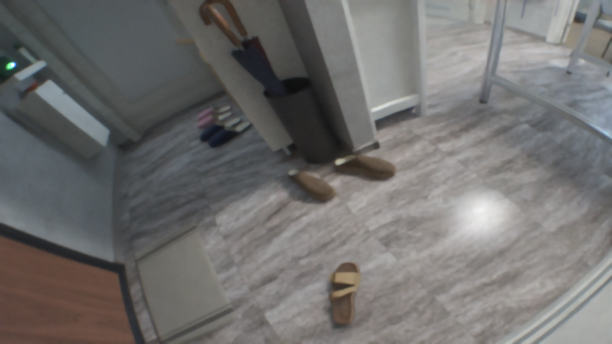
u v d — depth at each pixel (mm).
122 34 962
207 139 1394
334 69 734
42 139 763
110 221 1077
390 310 804
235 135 1379
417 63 986
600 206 918
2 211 461
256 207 1082
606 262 732
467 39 1916
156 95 1470
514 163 1076
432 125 1252
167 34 1149
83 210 910
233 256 963
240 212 1077
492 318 752
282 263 929
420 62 968
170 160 1362
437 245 911
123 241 1066
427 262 881
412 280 852
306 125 933
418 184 1061
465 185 1036
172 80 1455
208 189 1178
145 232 1080
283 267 920
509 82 1096
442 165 1104
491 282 818
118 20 868
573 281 778
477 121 1245
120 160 1458
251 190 1138
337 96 838
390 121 1298
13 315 346
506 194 995
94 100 1135
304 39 677
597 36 2066
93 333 582
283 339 774
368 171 1079
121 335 694
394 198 1035
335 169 1150
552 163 1059
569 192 970
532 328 659
